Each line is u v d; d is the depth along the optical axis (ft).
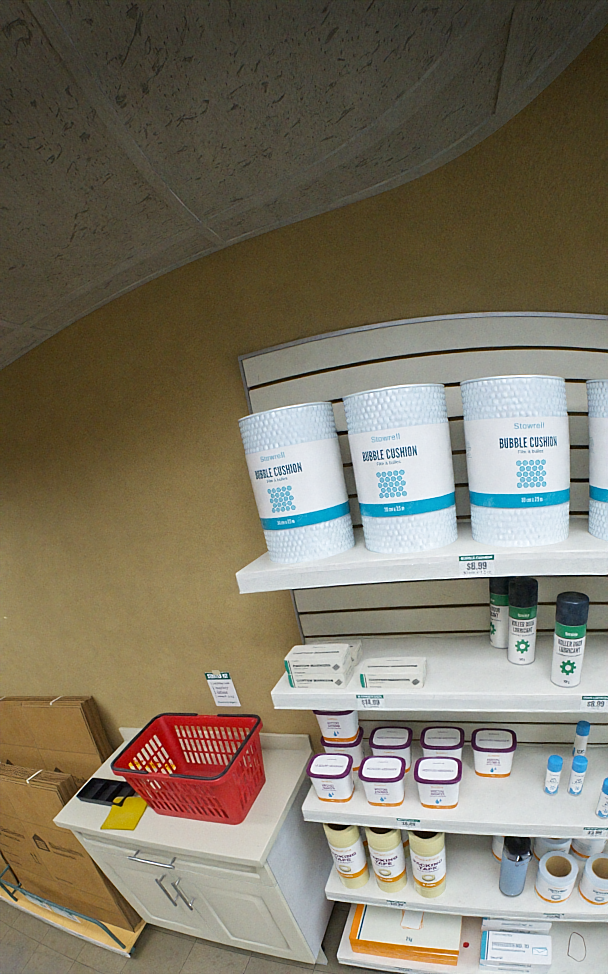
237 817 4.196
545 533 2.438
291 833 4.648
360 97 1.545
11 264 1.994
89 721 5.575
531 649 3.186
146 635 4.760
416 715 4.425
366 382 2.815
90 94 1.446
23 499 4.060
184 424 3.313
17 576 4.729
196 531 3.889
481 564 2.516
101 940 6.049
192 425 3.308
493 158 1.795
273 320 2.682
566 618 2.656
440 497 2.542
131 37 1.367
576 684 2.906
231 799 4.017
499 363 2.523
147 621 4.641
